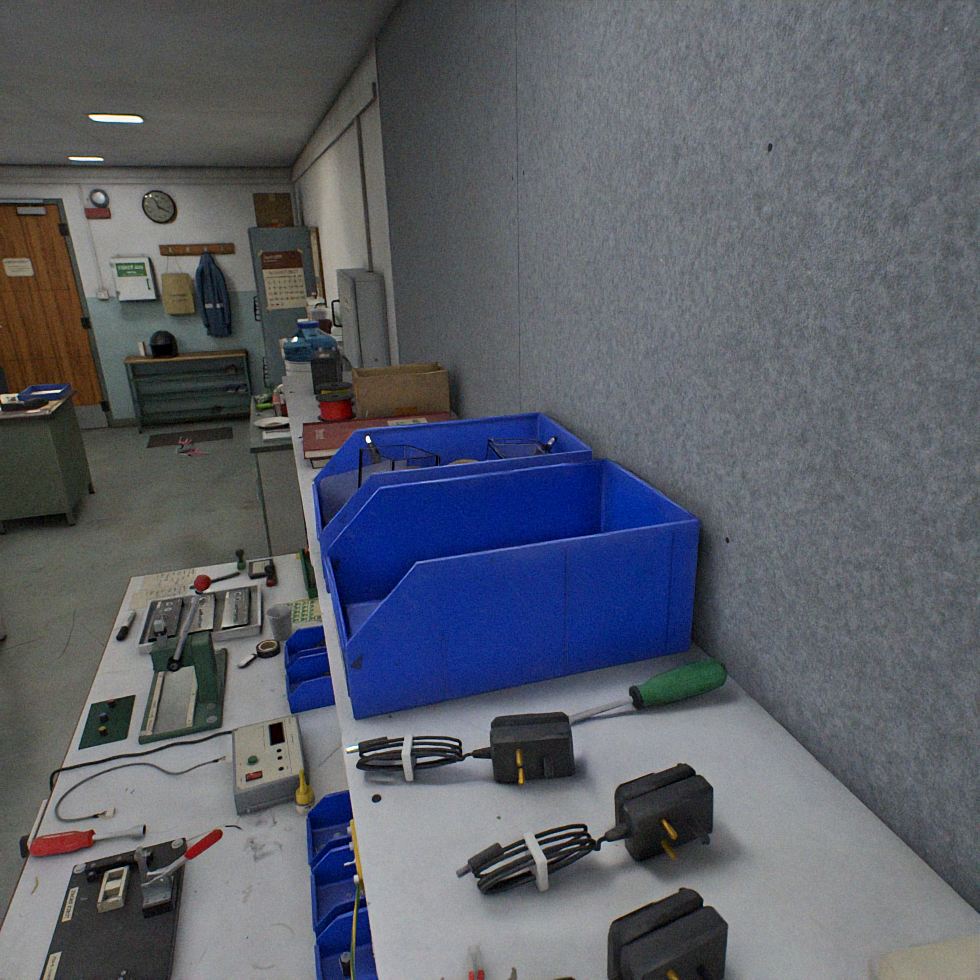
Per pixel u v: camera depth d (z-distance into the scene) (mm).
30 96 2946
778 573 627
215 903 1168
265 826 1308
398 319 2313
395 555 854
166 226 6676
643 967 404
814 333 550
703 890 497
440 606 655
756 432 631
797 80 538
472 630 674
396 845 538
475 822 555
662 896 493
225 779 1421
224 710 1619
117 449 6423
